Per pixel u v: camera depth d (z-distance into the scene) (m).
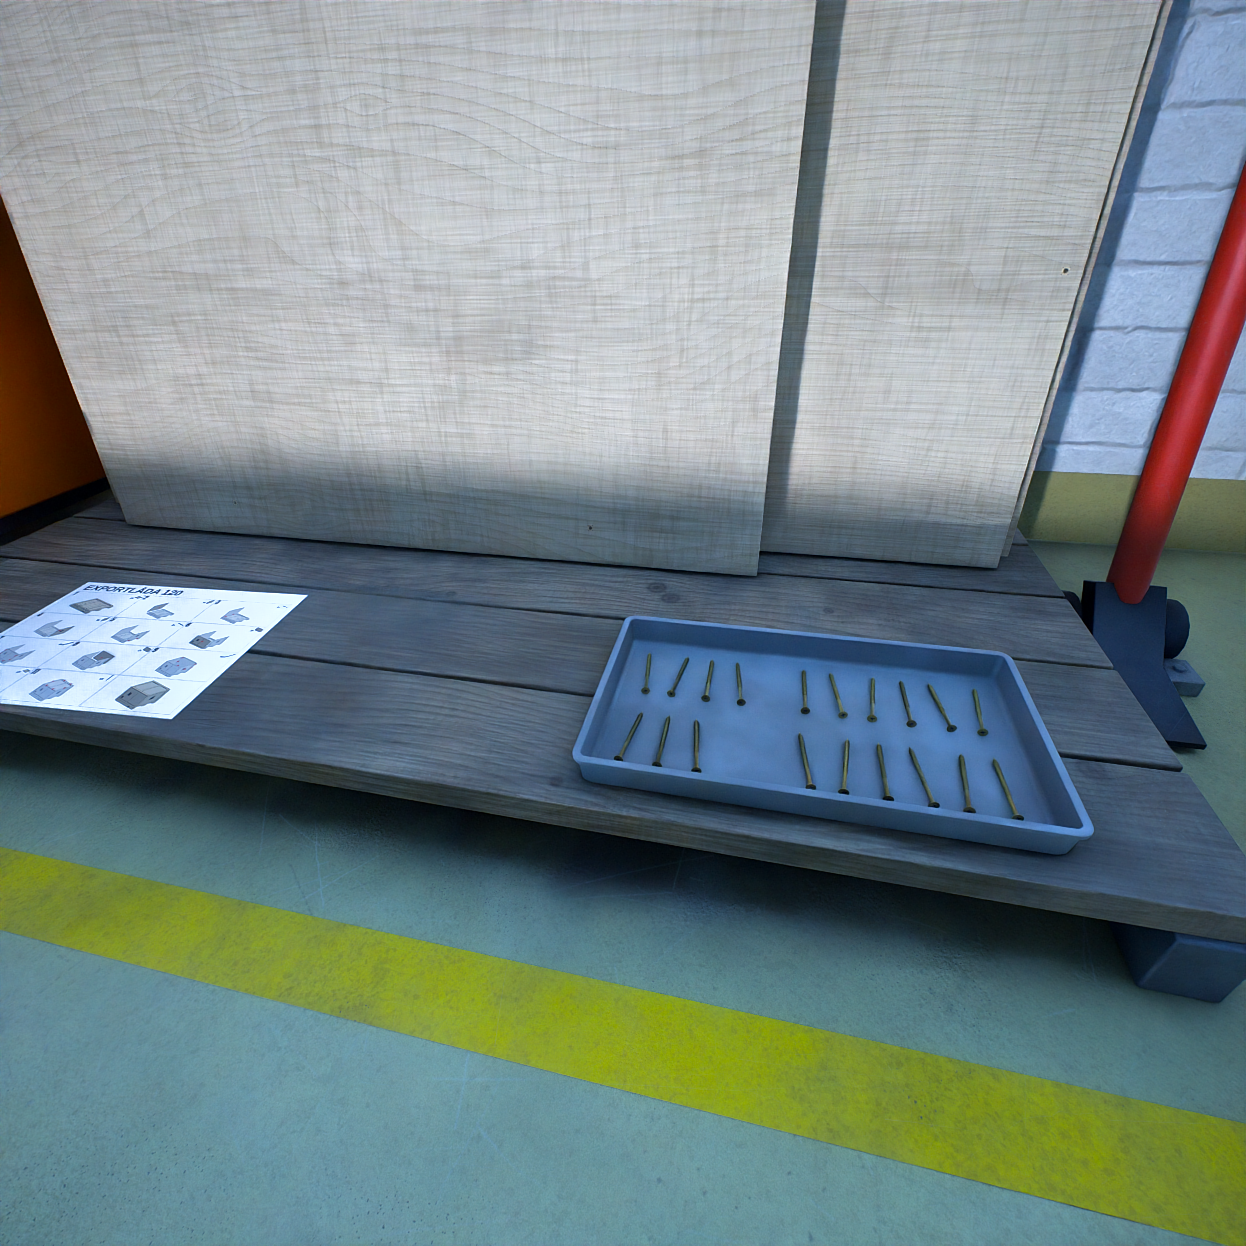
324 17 0.565
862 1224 0.325
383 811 0.560
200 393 0.764
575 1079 0.383
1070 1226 0.322
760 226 0.560
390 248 0.640
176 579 0.751
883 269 0.606
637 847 0.521
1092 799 0.439
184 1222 0.334
